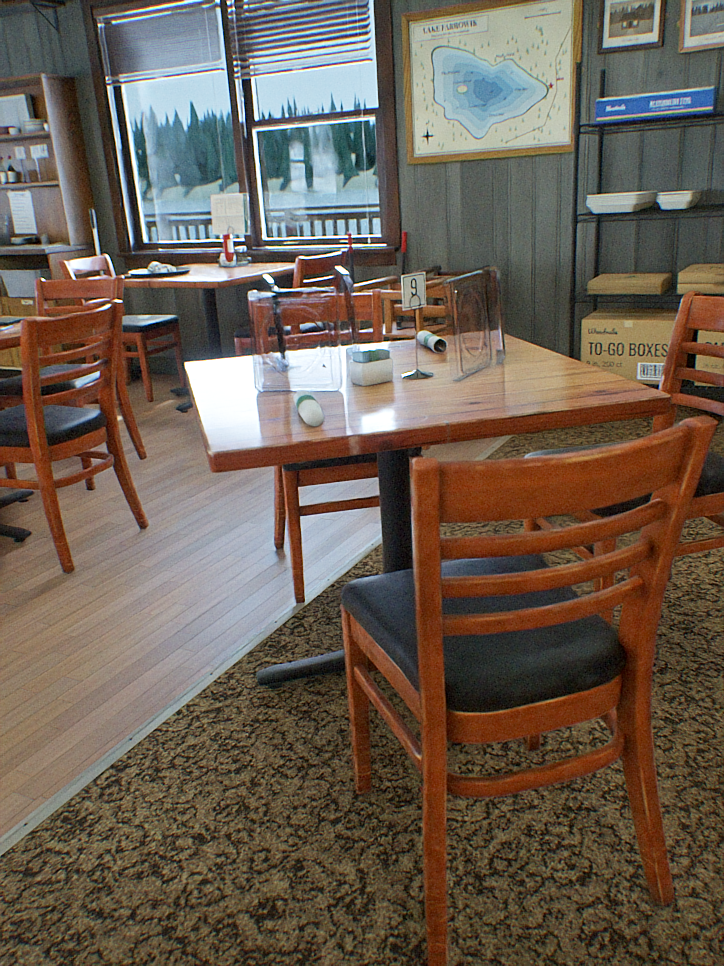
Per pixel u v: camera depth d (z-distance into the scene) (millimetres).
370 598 1571
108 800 1816
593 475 1119
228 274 4764
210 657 2344
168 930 1489
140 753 1960
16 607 2711
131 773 1894
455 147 4639
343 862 1609
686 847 1598
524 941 1424
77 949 1466
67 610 2668
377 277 5100
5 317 3494
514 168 4538
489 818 1695
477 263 4788
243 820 1731
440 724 1290
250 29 4956
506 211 4625
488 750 1893
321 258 4485
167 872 1614
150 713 2109
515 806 1722
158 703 2148
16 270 5731
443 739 1299
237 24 4992
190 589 2755
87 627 2554
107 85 5524
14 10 5601
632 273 4424
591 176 4373
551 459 1095
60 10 5568
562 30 4224
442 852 1344
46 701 2191
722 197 4131
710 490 2092
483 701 1293
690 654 2215
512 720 1315
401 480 2066
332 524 3209
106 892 1579
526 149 4462
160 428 4691
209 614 2583
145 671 2296
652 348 4066
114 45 5411
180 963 1425
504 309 4797
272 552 2995
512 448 3963
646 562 1306
